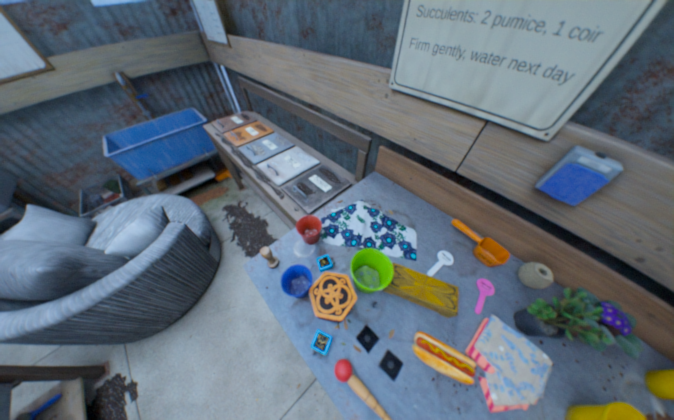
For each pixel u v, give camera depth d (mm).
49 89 1209
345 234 676
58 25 1120
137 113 1691
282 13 931
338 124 917
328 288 499
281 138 1312
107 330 852
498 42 389
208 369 1065
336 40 815
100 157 1671
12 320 604
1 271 585
